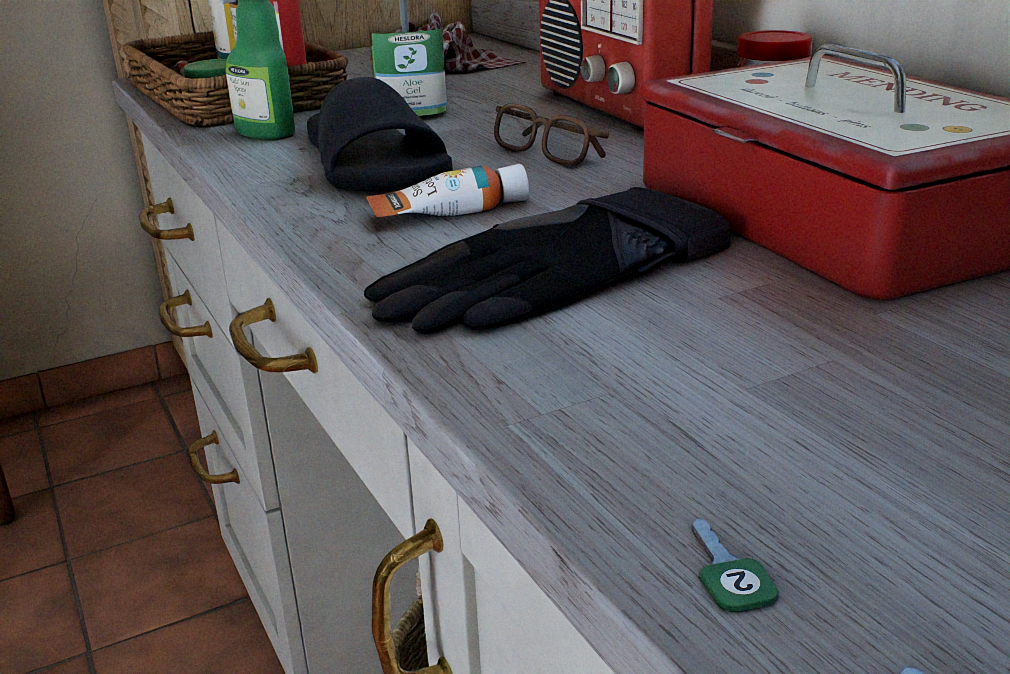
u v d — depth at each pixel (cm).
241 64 96.4
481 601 58.4
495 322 58.0
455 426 48.9
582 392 51.4
